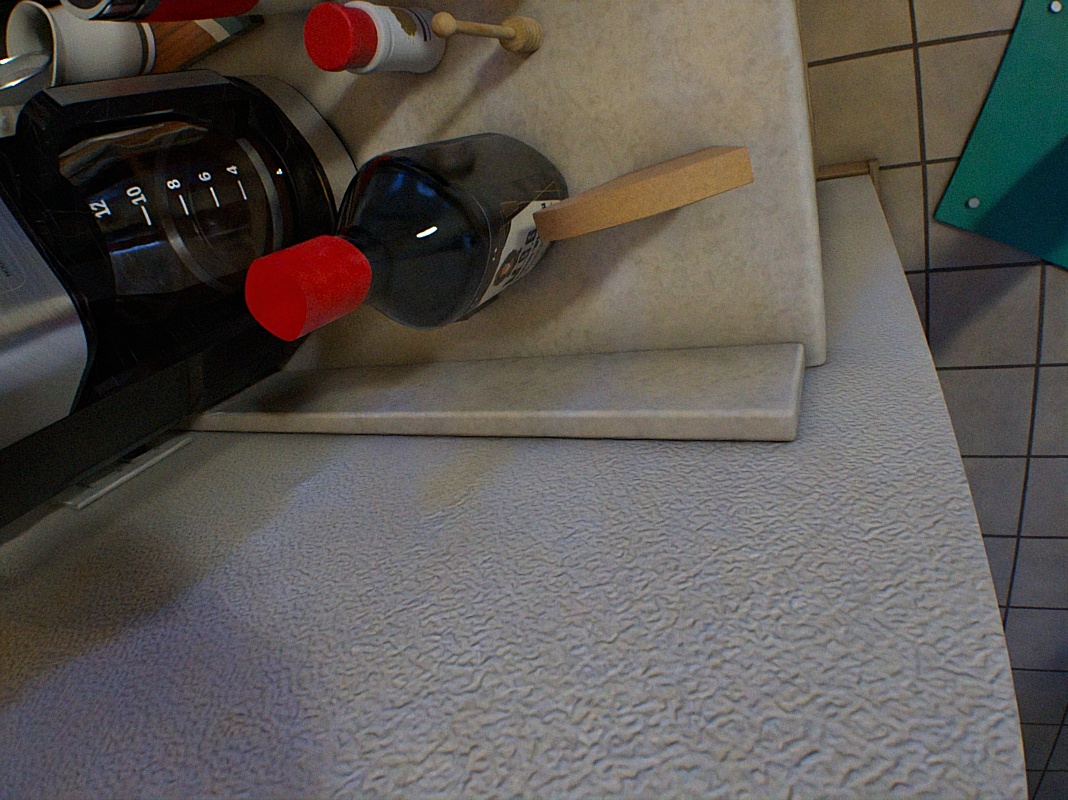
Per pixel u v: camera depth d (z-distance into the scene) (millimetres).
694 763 170
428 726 205
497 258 331
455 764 189
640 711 192
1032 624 1281
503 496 334
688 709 188
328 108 468
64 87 305
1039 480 1160
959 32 931
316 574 306
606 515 296
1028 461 1158
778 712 179
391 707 216
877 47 998
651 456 337
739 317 397
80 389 307
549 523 301
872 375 362
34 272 262
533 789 175
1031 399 1110
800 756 164
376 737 205
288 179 448
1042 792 1434
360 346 559
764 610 218
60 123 298
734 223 375
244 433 529
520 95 399
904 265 1125
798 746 167
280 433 508
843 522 250
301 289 245
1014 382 1114
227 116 408
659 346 431
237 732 218
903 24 964
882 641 192
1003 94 929
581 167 402
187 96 360
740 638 209
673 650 212
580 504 310
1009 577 1266
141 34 484
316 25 335
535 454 370
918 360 365
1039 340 1065
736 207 370
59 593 340
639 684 202
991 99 941
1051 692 1319
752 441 327
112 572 351
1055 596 1232
